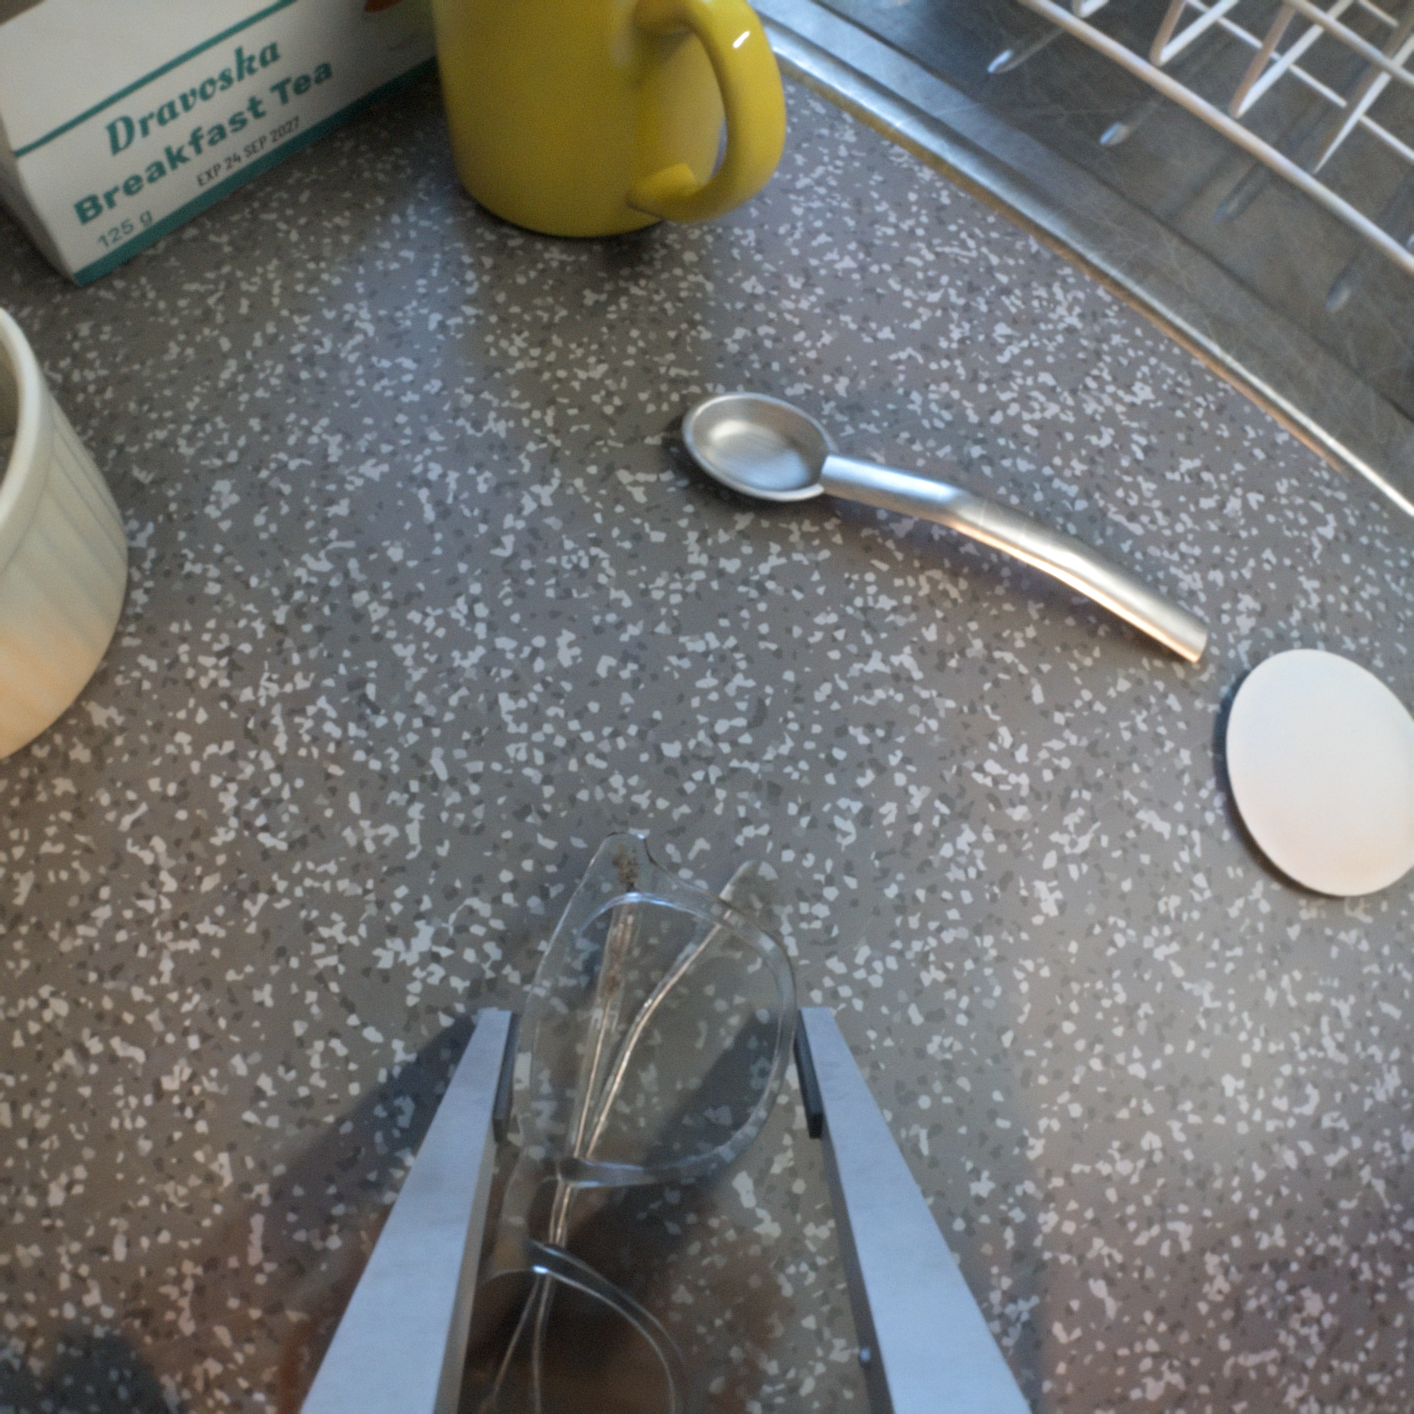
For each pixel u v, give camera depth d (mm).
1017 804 246
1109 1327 207
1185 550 275
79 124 232
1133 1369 204
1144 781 251
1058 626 263
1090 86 346
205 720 234
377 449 262
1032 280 303
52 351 264
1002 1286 209
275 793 230
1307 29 382
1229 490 284
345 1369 125
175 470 255
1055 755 251
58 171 237
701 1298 203
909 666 255
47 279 272
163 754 230
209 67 249
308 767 233
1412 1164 224
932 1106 221
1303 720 253
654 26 222
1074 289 303
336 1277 197
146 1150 201
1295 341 304
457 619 248
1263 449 291
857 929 233
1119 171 331
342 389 267
